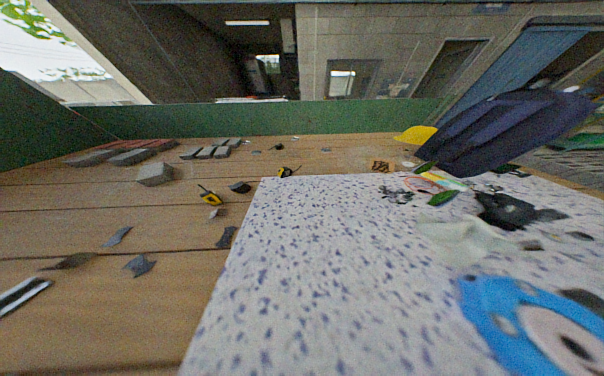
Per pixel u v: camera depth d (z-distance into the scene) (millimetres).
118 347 204
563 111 327
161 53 2107
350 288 258
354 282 266
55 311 240
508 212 358
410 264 291
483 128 452
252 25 3240
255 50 4638
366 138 1054
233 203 464
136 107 913
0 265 307
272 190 519
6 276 288
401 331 211
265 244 336
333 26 2004
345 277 273
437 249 316
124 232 369
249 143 994
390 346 199
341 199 469
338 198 473
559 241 319
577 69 2702
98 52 1447
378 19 1963
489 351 194
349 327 216
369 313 229
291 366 186
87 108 904
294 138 1042
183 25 2562
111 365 191
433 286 258
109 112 934
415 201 454
